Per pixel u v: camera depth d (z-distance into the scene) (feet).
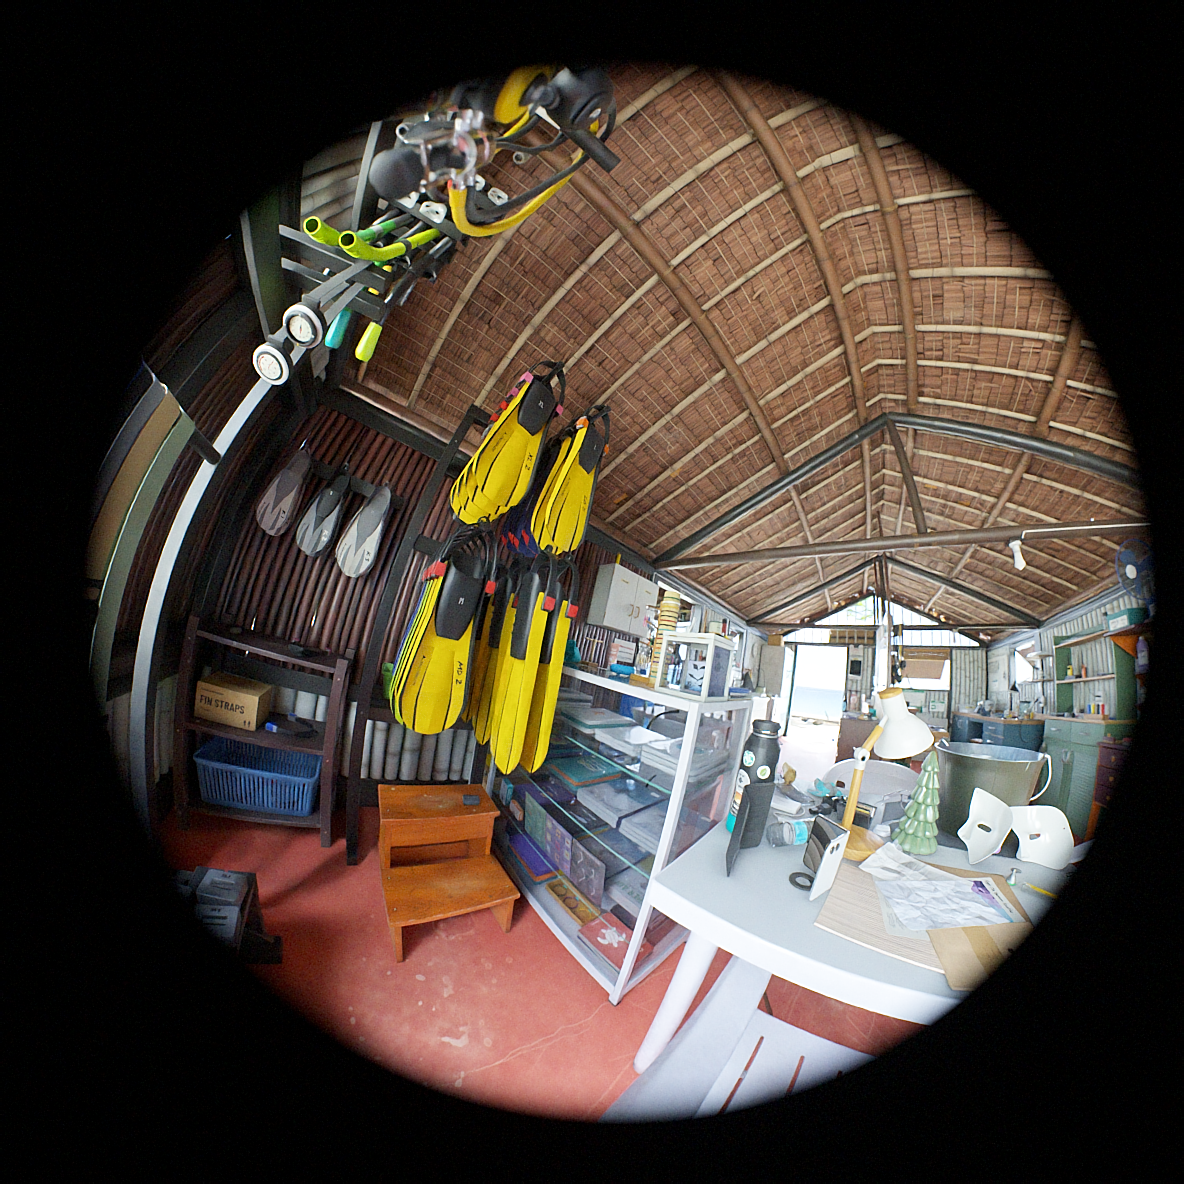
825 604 15.874
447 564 2.133
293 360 0.792
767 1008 1.010
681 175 1.645
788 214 1.942
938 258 1.385
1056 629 3.774
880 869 0.981
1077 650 2.762
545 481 3.593
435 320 2.932
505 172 1.406
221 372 0.915
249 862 0.996
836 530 9.270
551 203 1.895
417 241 0.906
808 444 5.837
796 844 1.430
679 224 2.261
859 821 1.585
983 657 8.786
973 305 1.543
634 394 4.735
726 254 2.620
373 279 0.783
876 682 8.412
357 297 0.857
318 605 3.078
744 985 0.566
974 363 2.313
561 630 2.740
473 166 0.281
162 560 0.581
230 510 1.825
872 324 3.233
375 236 0.712
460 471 4.506
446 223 0.954
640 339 3.839
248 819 1.292
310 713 2.725
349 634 3.305
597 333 3.619
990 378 2.250
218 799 1.129
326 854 1.785
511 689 2.596
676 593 2.960
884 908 0.672
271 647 2.037
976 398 2.780
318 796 2.333
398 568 3.060
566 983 1.364
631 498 7.049
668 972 1.591
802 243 2.299
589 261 2.638
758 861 1.307
